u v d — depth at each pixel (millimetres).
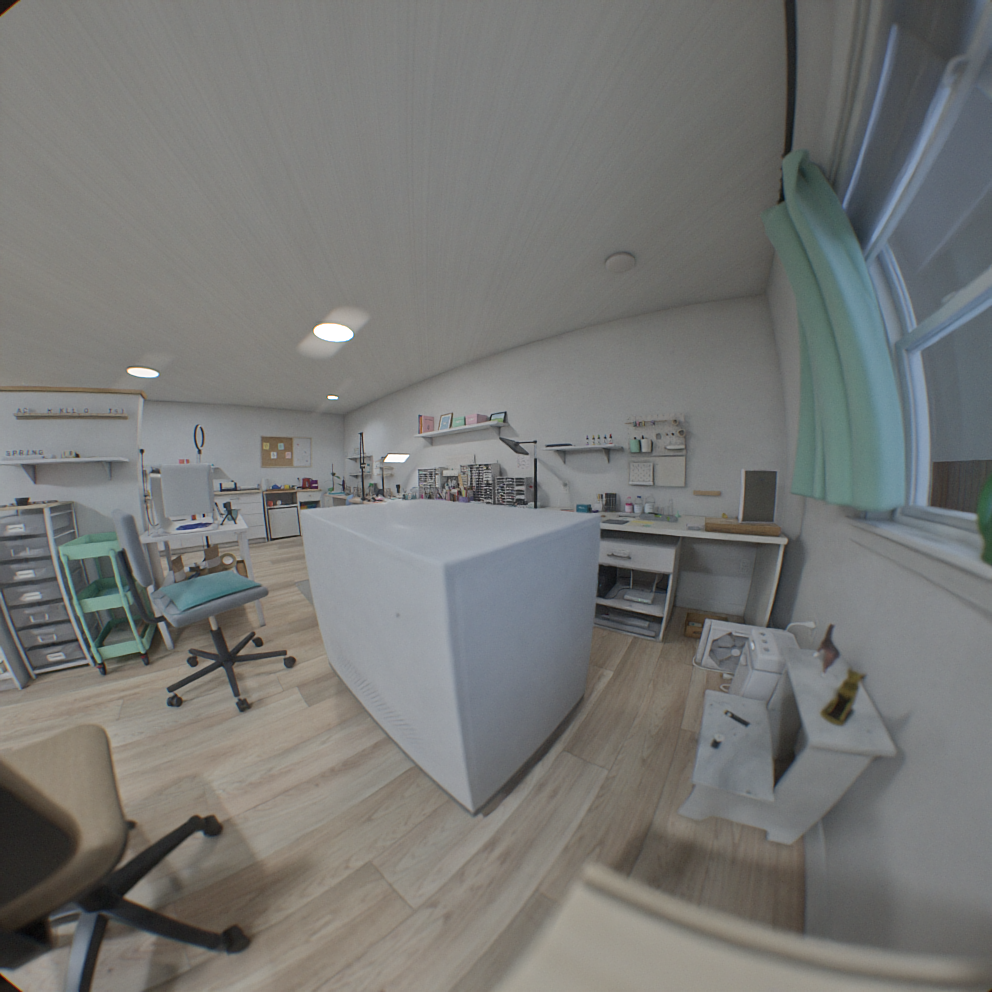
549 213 934
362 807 502
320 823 419
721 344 1501
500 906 259
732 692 843
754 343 1371
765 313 1285
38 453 563
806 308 519
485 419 2738
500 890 300
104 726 404
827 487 553
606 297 1621
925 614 261
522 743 606
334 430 4904
